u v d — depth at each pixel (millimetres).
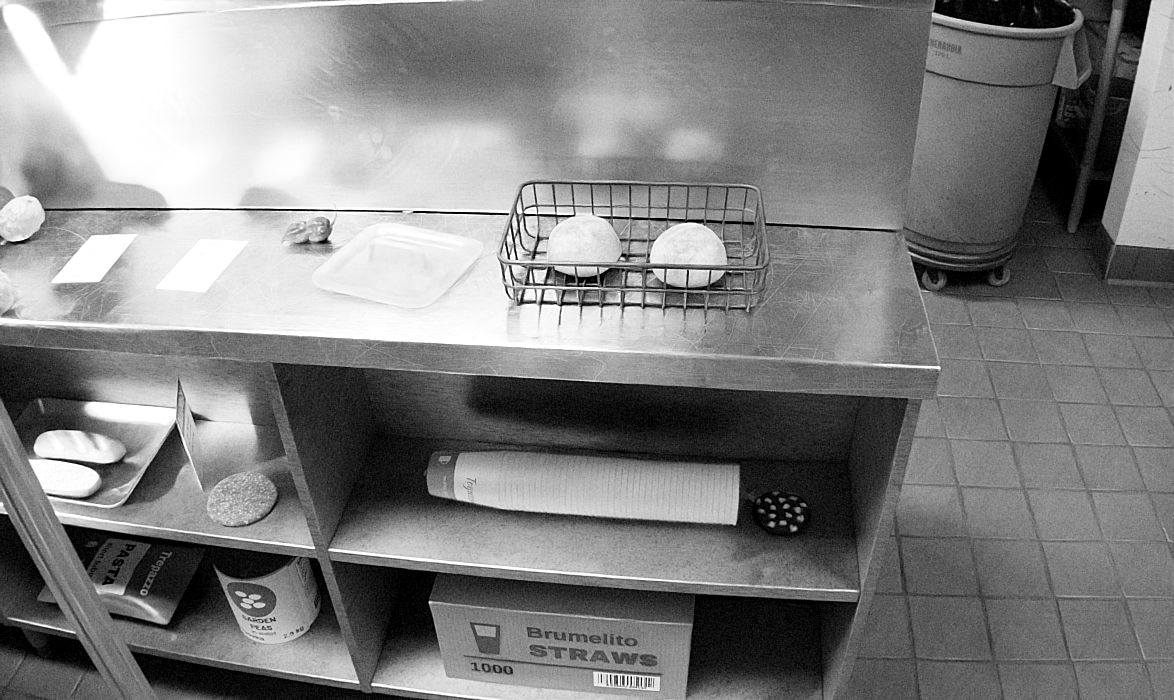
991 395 2337
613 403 1427
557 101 1166
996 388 2357
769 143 1160
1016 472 2108
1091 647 1698
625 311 1074
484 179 1244
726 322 1050
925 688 1665
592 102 1161
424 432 1515
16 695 1684
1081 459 2126
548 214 1286
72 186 1336
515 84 1160
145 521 1380
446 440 1514
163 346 1104
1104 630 1727
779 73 1105
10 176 1339
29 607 1652
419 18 1124
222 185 1302
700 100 1140
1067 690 1626
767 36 1080
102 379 1555
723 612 1629
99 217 1330
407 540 1344
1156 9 2331
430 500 1407
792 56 1090
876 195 1179
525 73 1150
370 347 1059
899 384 990
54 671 1736
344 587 1406
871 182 1169
